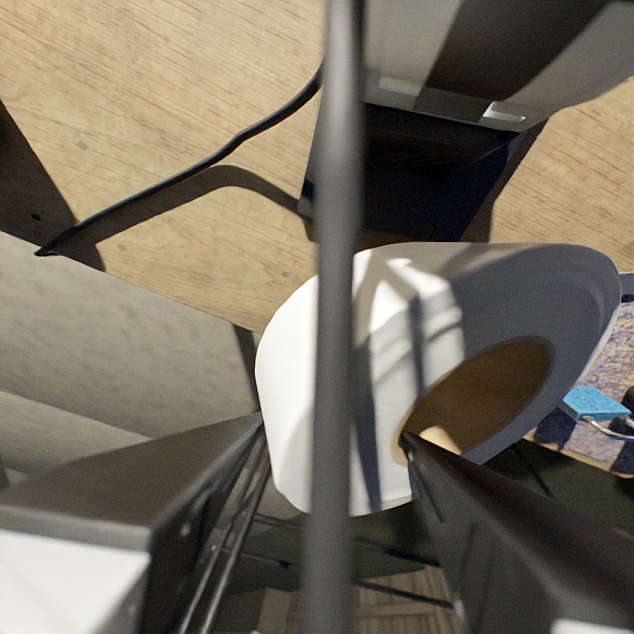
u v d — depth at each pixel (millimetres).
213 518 51
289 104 126
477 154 107
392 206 165
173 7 133
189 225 199
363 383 53
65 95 160
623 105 133
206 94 151
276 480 60
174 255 215
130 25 138
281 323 82
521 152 148
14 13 141
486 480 55
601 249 172
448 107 70
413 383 62
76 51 147
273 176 172
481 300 55
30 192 199
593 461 303
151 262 222
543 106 59
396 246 88
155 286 236
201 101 153
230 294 231
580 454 298
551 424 274
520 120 88
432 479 62
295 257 203
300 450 57
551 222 167
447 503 53
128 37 141
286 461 57
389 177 156
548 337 80
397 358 53
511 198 162
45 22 142
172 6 132
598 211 160
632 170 147
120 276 235
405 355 54
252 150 165
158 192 187
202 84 149
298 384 55
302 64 139
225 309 241
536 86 51
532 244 56
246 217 190
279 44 135
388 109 98
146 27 138
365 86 89
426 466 65
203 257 213
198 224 197
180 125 162
